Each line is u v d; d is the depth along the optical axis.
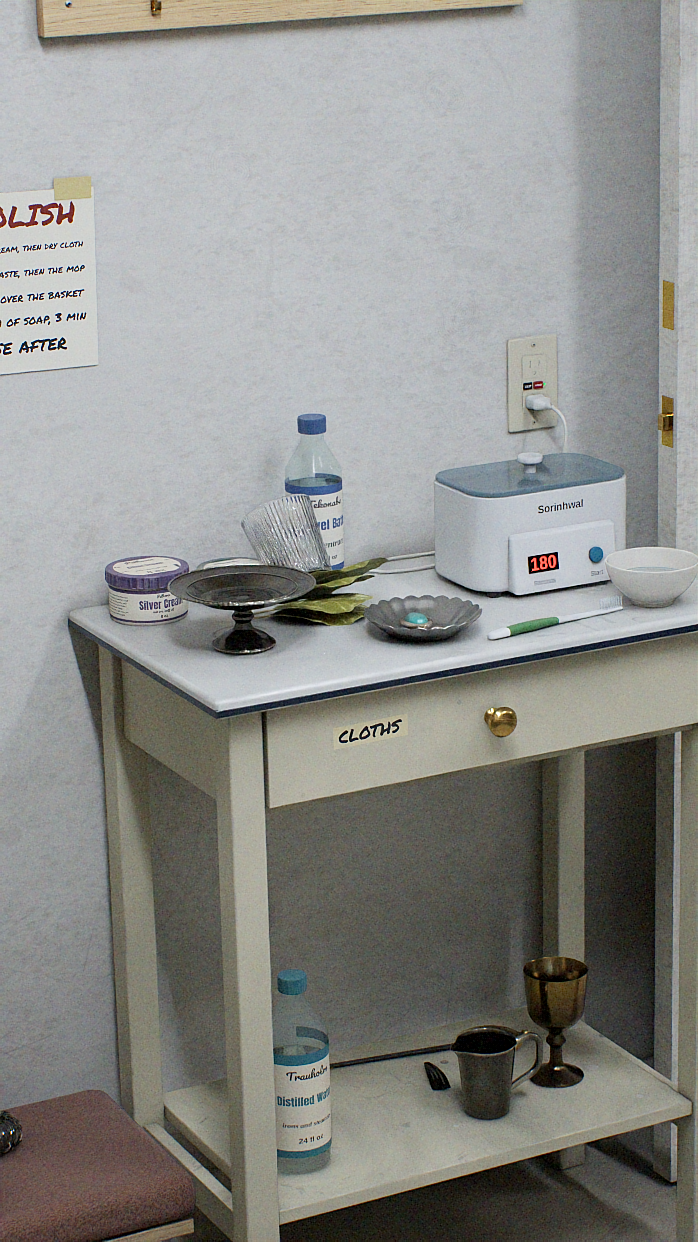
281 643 3.212
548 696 3.239
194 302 3.345
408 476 3.531
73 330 3.281
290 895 3.598
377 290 3.450
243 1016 3.159
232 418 3.403
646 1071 3.568
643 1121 3.460
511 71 3.462
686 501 3.509
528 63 3.470
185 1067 3.588
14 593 3.329
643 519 3.706
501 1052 3.419
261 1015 3.169
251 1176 3.214
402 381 3.496
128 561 3.334
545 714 3.243
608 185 3.563
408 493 3.537
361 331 3.454
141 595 3.277
